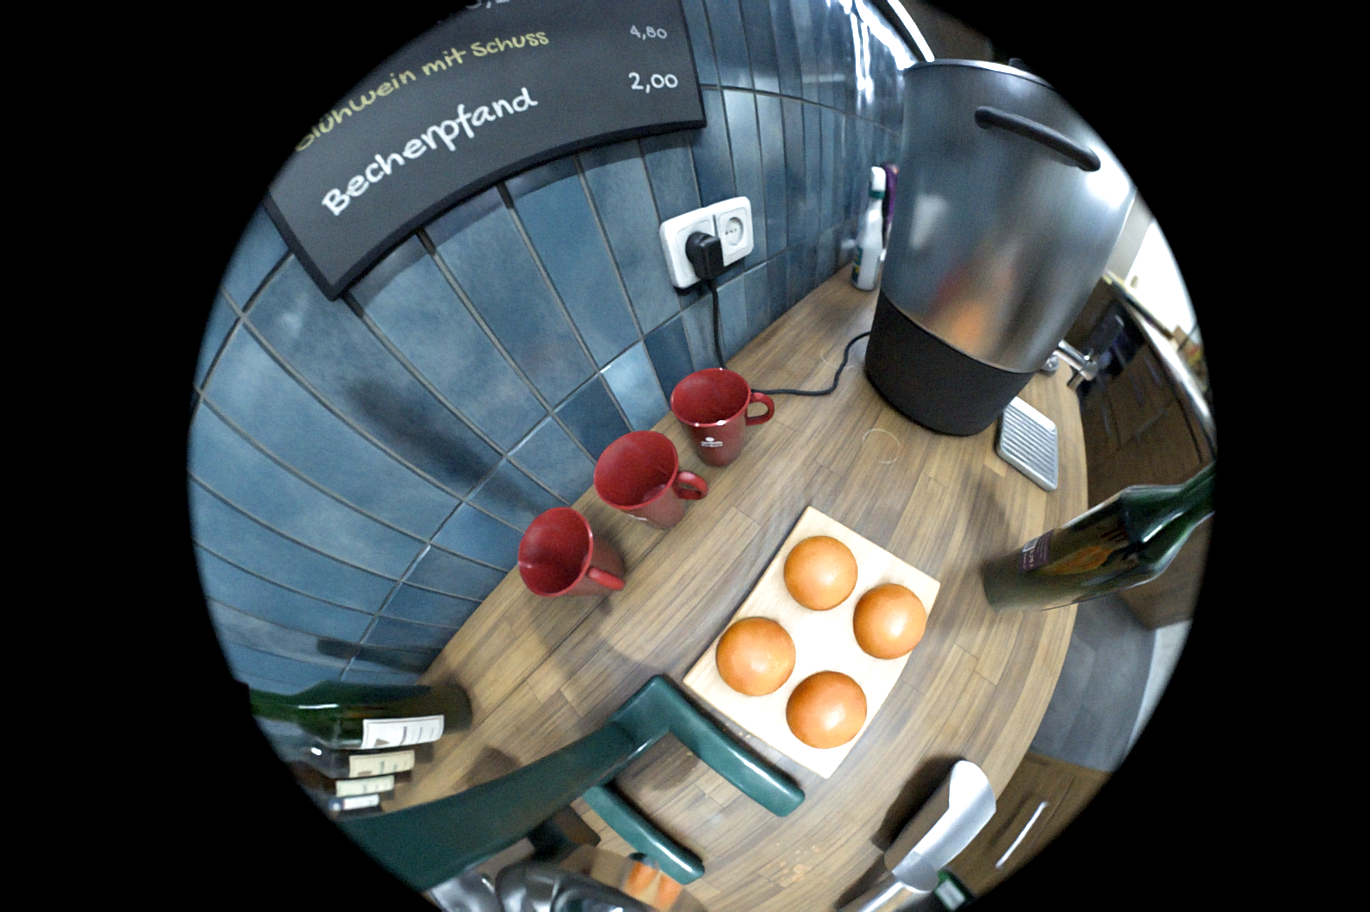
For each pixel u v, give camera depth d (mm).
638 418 373
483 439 224
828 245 486
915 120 100
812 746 157
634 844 122
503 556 304
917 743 151
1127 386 489
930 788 118
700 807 157
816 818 133
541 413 259
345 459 121
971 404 247
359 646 157
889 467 308
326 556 119
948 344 218
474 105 58
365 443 132
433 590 236
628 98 113
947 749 136
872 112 291
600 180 164
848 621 220
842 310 487
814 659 209
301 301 54
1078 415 265
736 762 167
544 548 254
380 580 173
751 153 233
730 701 203
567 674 246
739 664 195
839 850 103
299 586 92
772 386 405
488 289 160
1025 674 143
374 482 148
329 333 81
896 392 322
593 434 328
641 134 145
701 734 185
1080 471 223
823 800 143
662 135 163
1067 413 274
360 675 157
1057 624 152
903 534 265
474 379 189
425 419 169
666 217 230
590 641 264
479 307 163
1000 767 97
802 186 325
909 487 290
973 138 70
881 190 332
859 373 393
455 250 124
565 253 188
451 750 186
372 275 88
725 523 312
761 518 307
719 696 206
